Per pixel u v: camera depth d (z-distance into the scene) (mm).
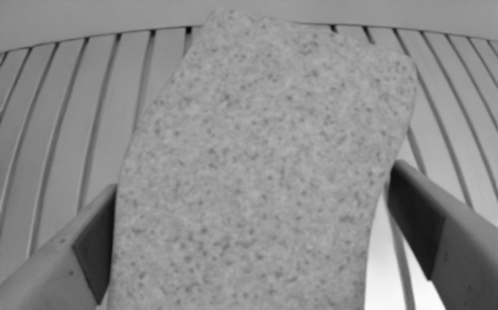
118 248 83
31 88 406
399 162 96
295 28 98
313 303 77
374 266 289
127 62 427
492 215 312
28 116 386
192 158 88
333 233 82
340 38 96
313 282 79
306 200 84
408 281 283
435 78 422
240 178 87
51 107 387
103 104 390
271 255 81
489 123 382
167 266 81
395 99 91
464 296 55
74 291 67
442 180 337
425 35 476
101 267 81
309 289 78
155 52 436
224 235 83
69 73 419
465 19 455
